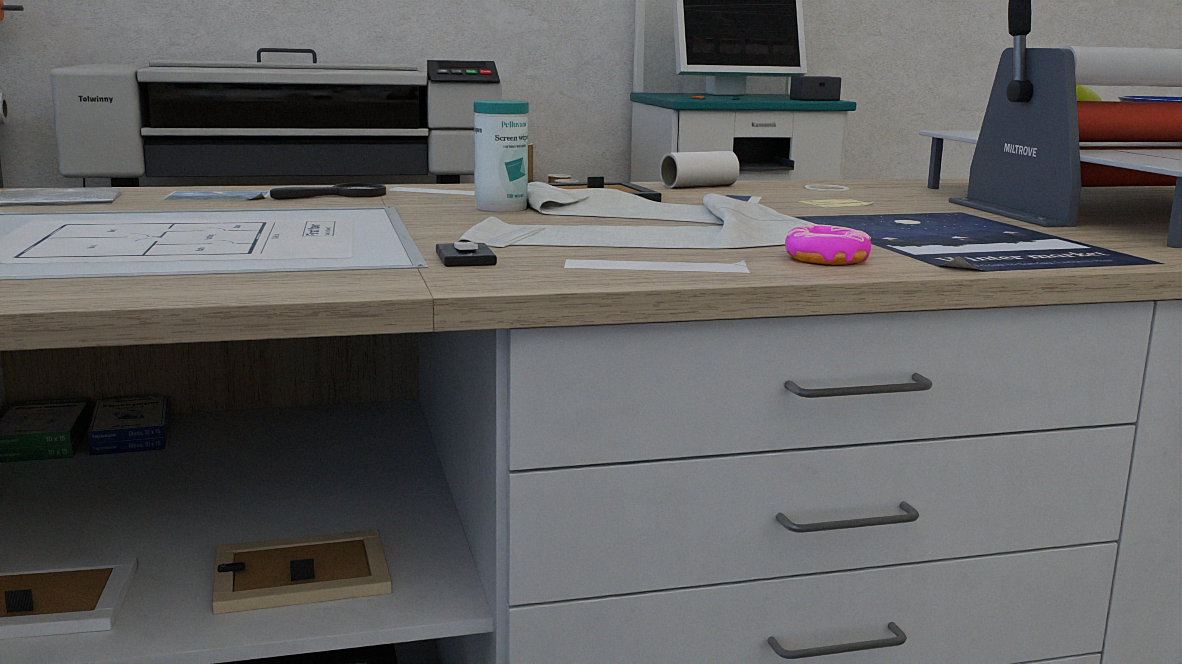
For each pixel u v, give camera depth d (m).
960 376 1.298
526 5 3.707
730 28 3.623
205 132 3.013
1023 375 1.320
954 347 1.286
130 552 1.400
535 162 3.846
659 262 1.292
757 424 1.244
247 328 1.052
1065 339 1.323
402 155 3.183
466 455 1.426
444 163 3.199
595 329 1.166
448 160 3.200
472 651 1.450
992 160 1.793
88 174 2.966
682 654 1.293
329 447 1.771
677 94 3.751
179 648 1.184
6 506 1.525
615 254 1.336
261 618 1.249
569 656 1.255
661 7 3.826
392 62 3.641
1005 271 1.288
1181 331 1.365
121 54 3.429
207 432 1.825
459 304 1.100
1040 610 1.416
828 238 1.287
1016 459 1.348
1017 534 1.377
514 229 1.468
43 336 1.007
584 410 1.185
